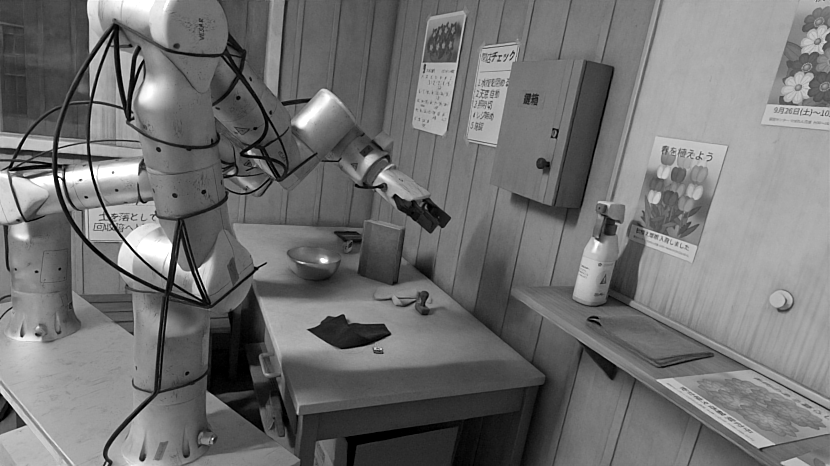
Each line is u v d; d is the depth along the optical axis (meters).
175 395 0.882
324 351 1.189
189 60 0.647
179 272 0.801
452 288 1.698
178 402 0.889
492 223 1.499
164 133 0.681
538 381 1.230
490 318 1.495
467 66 1.650
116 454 0.913
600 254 0.948
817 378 0.720
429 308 1.545
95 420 0.991
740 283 0.822
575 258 1.185
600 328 0.858
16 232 1.179
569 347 1.195
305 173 1.026
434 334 1.370
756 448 0.587
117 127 1.884
